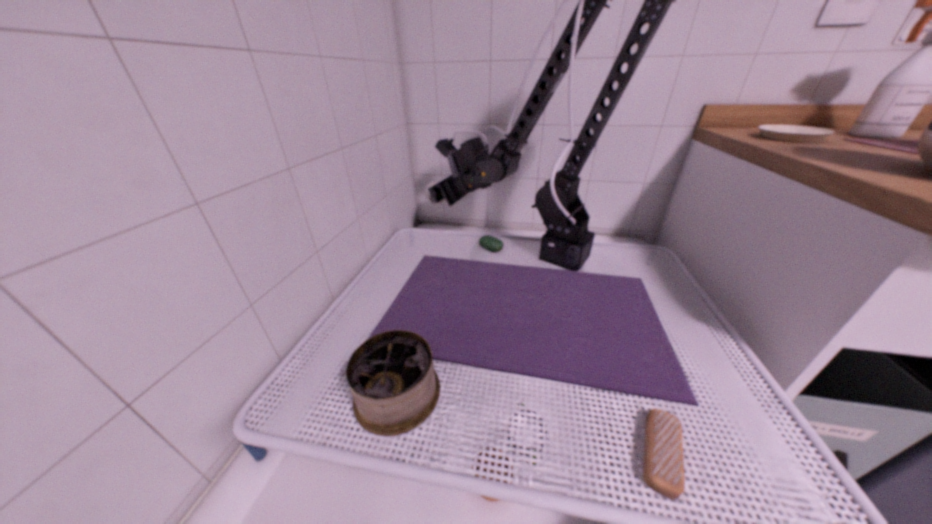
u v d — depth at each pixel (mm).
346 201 613
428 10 729
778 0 613
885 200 345
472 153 724
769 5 619
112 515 283
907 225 324
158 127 292
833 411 534
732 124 726
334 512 519
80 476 259
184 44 308
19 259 218
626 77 489
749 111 706
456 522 672
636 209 888
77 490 258
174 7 297
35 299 227
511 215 972
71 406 250
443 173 940
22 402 225
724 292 598
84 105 243
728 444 422
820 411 539
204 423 362
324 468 490
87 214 250
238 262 388
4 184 209
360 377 422
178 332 326
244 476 384
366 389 365
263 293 431
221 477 383
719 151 652
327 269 571
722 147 643
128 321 283
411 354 457
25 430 227
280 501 402
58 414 243
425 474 333
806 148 520
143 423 301
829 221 405
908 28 598
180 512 344
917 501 622
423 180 965
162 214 302
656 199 862
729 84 697
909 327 362
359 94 626
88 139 247
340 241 604
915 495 613
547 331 514
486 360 464
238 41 363
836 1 594
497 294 603
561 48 527
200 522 344
